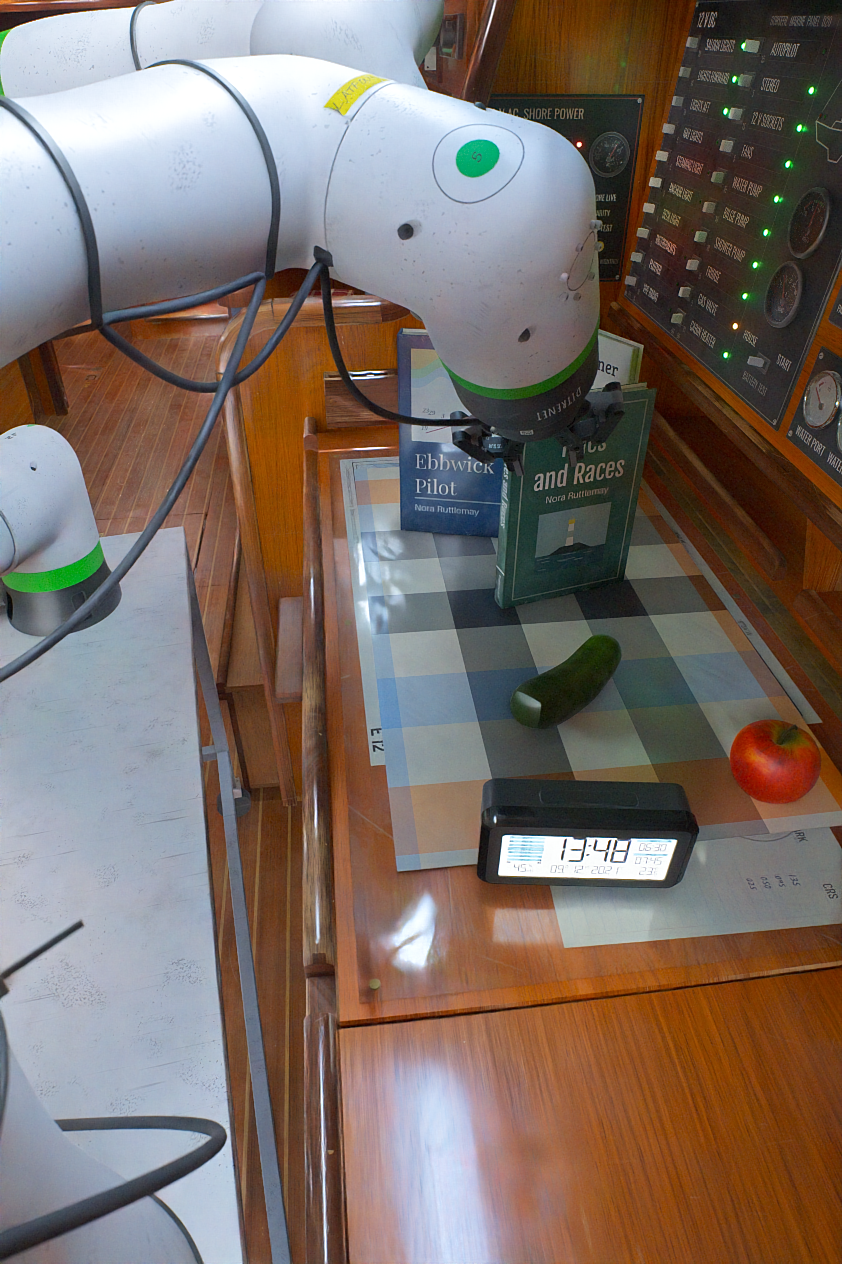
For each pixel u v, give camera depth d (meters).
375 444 1.211
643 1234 0.422
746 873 0.607
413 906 0.587
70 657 1.045
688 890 0.596
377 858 0.620
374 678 0.787
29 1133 0.182
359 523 1.024
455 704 0.753
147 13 0.650
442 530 0.994
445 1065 0.496
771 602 0.886
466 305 0.400
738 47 0.844
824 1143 0.457
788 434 0.752
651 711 0.745
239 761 1.689
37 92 0.676
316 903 0.559
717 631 0.840
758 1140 0.459
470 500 0.963
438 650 0.816
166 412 3.453
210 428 0.384
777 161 0.774
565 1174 0.447
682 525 1.020
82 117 0.312
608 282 1.160
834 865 0.611
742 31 0.836
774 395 0.777
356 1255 0.416
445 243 0.379
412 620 0.856
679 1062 0.496
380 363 1.196
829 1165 0.447
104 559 1.121
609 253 1.132
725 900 0.588
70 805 0.849
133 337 4.237
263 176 0.370
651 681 0.778
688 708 0.748
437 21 0.624
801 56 0.734
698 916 0.578
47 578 1.039
